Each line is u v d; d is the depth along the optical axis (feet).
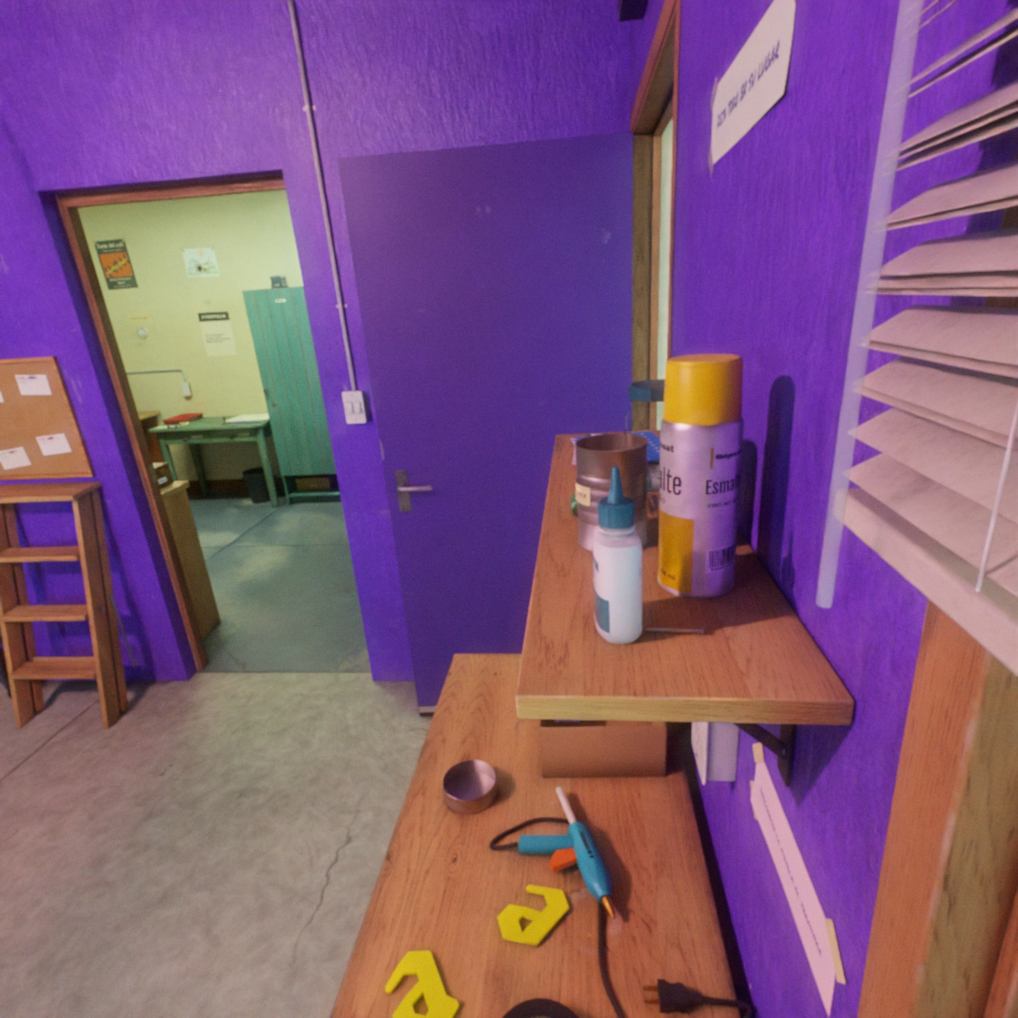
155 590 8.856
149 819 6.862
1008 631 0.609
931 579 0.738
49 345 7.723
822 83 1.377
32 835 6.795
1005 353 0.624
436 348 6.480
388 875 2.776
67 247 7.458
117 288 17.158
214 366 17.638
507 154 5.833
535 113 6.266
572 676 1.414
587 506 2.030
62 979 5.303
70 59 6.582
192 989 5.126
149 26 6.392
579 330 6.359
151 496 8.635
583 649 1.516
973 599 0.662
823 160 1.376
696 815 3.322
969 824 0.894
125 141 6.797
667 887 2.627
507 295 6.268
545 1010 2.157
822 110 1.379
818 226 1.410
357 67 6.303
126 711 8.773
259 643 10.272
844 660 1.329
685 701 1.317
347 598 11.606
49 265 7.371
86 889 6.098
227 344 17.363
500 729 3.636
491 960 2.396
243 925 5.604
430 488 6.813
